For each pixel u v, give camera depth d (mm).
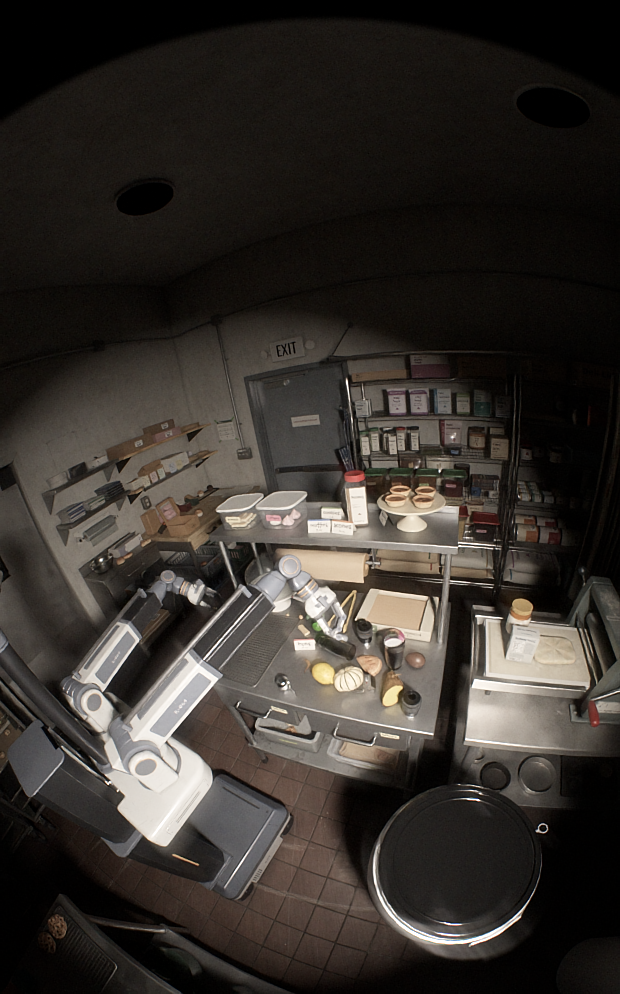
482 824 667
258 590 817
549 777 1254
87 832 1421
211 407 3094
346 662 1281
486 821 671
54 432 1852
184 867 909
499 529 2723
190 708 746
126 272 1690
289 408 2965
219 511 1298
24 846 1227
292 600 1664
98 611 2512
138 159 465
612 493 1666
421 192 1163
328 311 2189
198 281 2221
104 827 647
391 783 1438
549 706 950
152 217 1050
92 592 2389
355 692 1157
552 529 2235
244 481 3542
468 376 1861
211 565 3195
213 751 1943
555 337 1700
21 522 1792
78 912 505
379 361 2348
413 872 604
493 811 688
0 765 1168
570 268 1278
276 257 1951
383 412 2461
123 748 633
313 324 2297
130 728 666
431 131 494
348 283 1964
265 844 1269
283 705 1173
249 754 1909
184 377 2950
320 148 699
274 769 1810
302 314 2260
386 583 3201
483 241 1419
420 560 2828
